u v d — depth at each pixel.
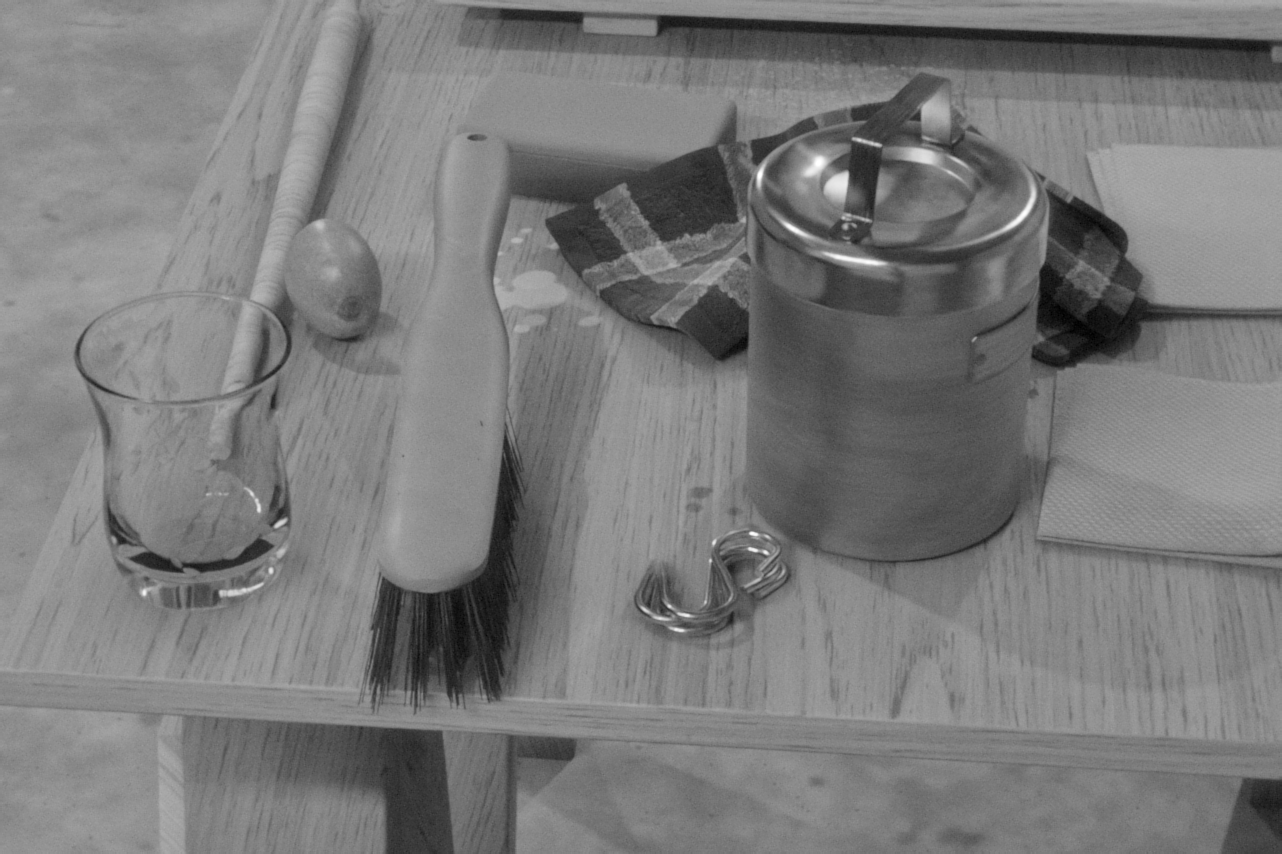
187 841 1.406
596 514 1.282
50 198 2.967
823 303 1.194
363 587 1.240
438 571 1.150
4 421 2.653
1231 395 1.347
